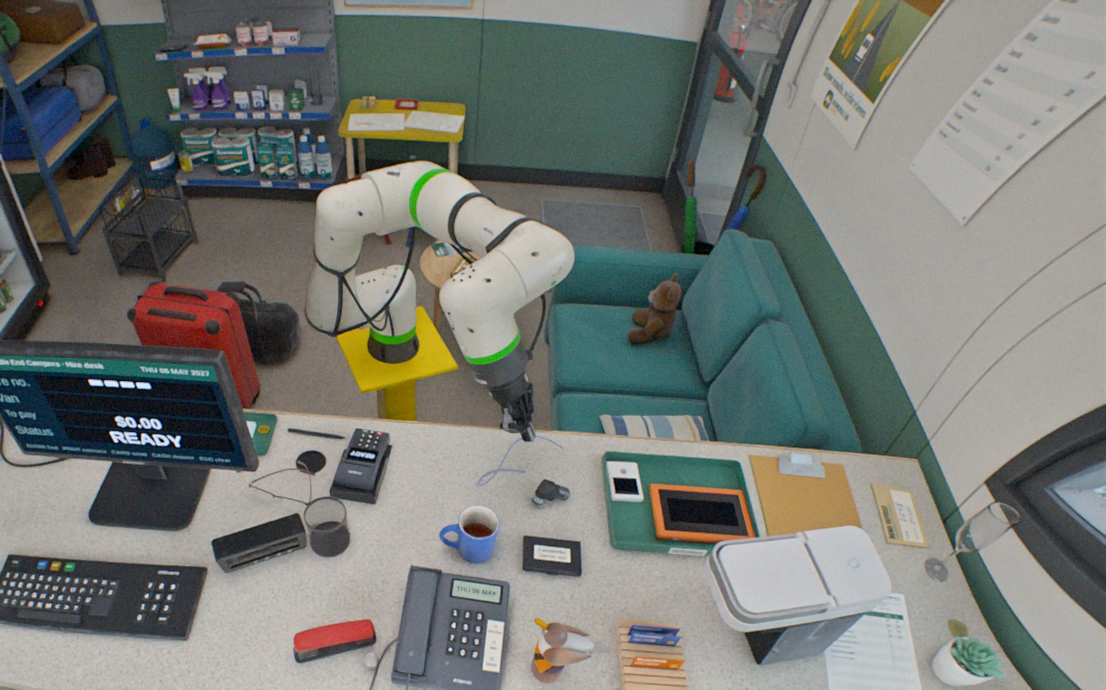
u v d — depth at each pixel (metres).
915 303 1.524
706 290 2.313
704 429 2.087
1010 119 1.316
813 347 1.949
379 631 1.191
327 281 1.485
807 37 2.050
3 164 2.980
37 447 1.276
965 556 1.303
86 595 1.210
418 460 1.444
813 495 1.394
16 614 1.179
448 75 3.544
